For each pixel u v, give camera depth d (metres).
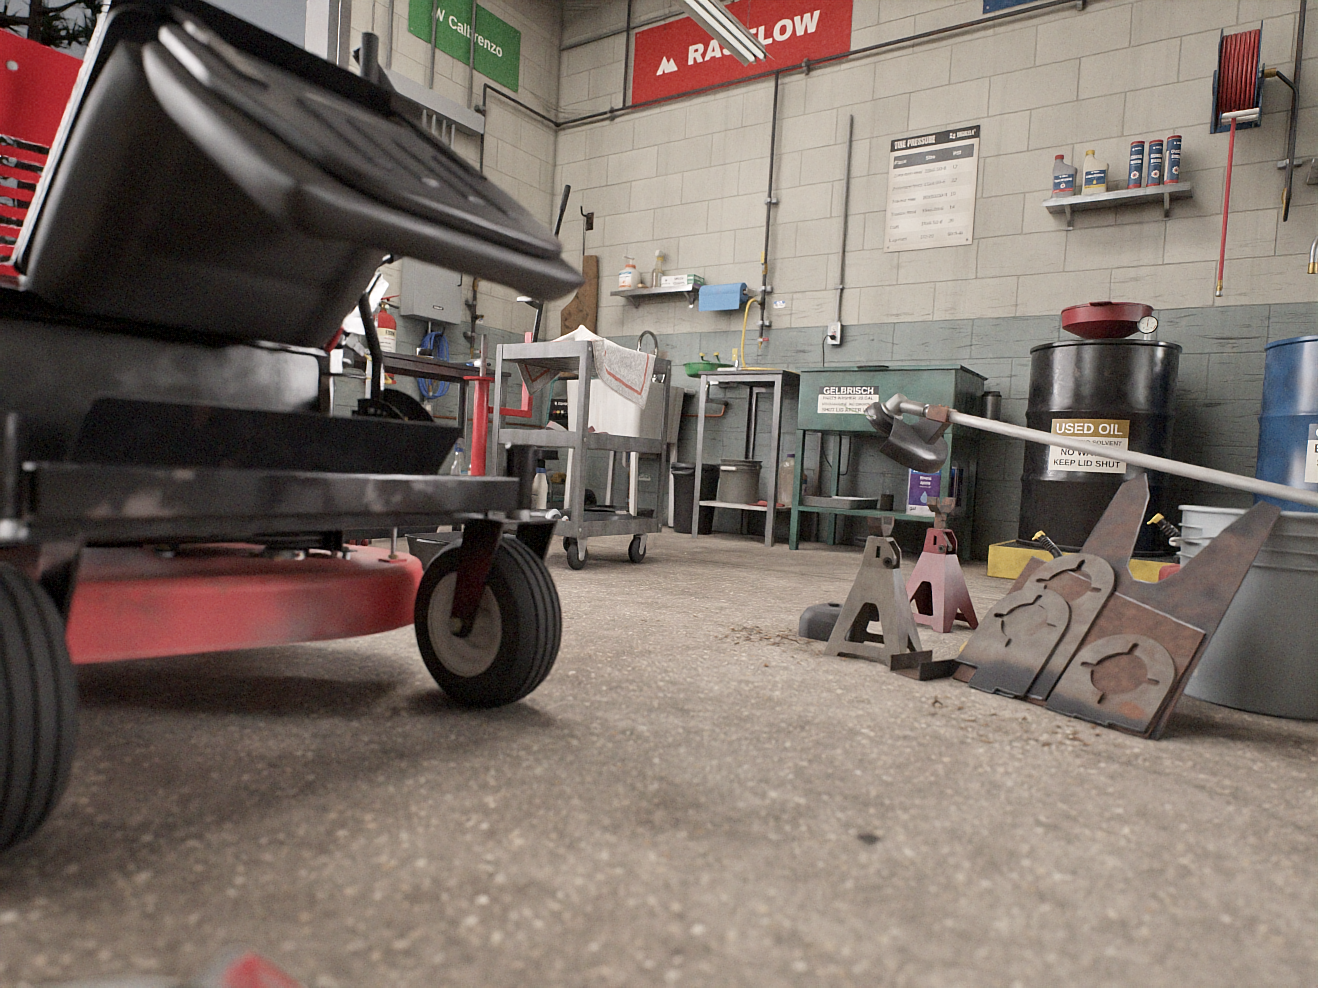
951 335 4.273
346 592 1.253
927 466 2.040
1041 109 4.031
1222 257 3.265
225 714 1.183
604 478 5.564
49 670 0.714
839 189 4.620
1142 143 3.684
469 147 5.172
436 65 4.921
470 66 5.085
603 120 5.571
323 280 1.198
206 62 0.785
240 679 1.359
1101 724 1.372
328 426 1.040
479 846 0.831
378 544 3.348
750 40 4.466
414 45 4.783
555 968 0.640
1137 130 3.800
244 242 1.079
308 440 1.035
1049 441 1.845
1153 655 1.401
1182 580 1.484
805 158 4.736
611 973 0.637
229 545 1.508
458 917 0.702
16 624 0.712
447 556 1.290
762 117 4.892
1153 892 0.816
